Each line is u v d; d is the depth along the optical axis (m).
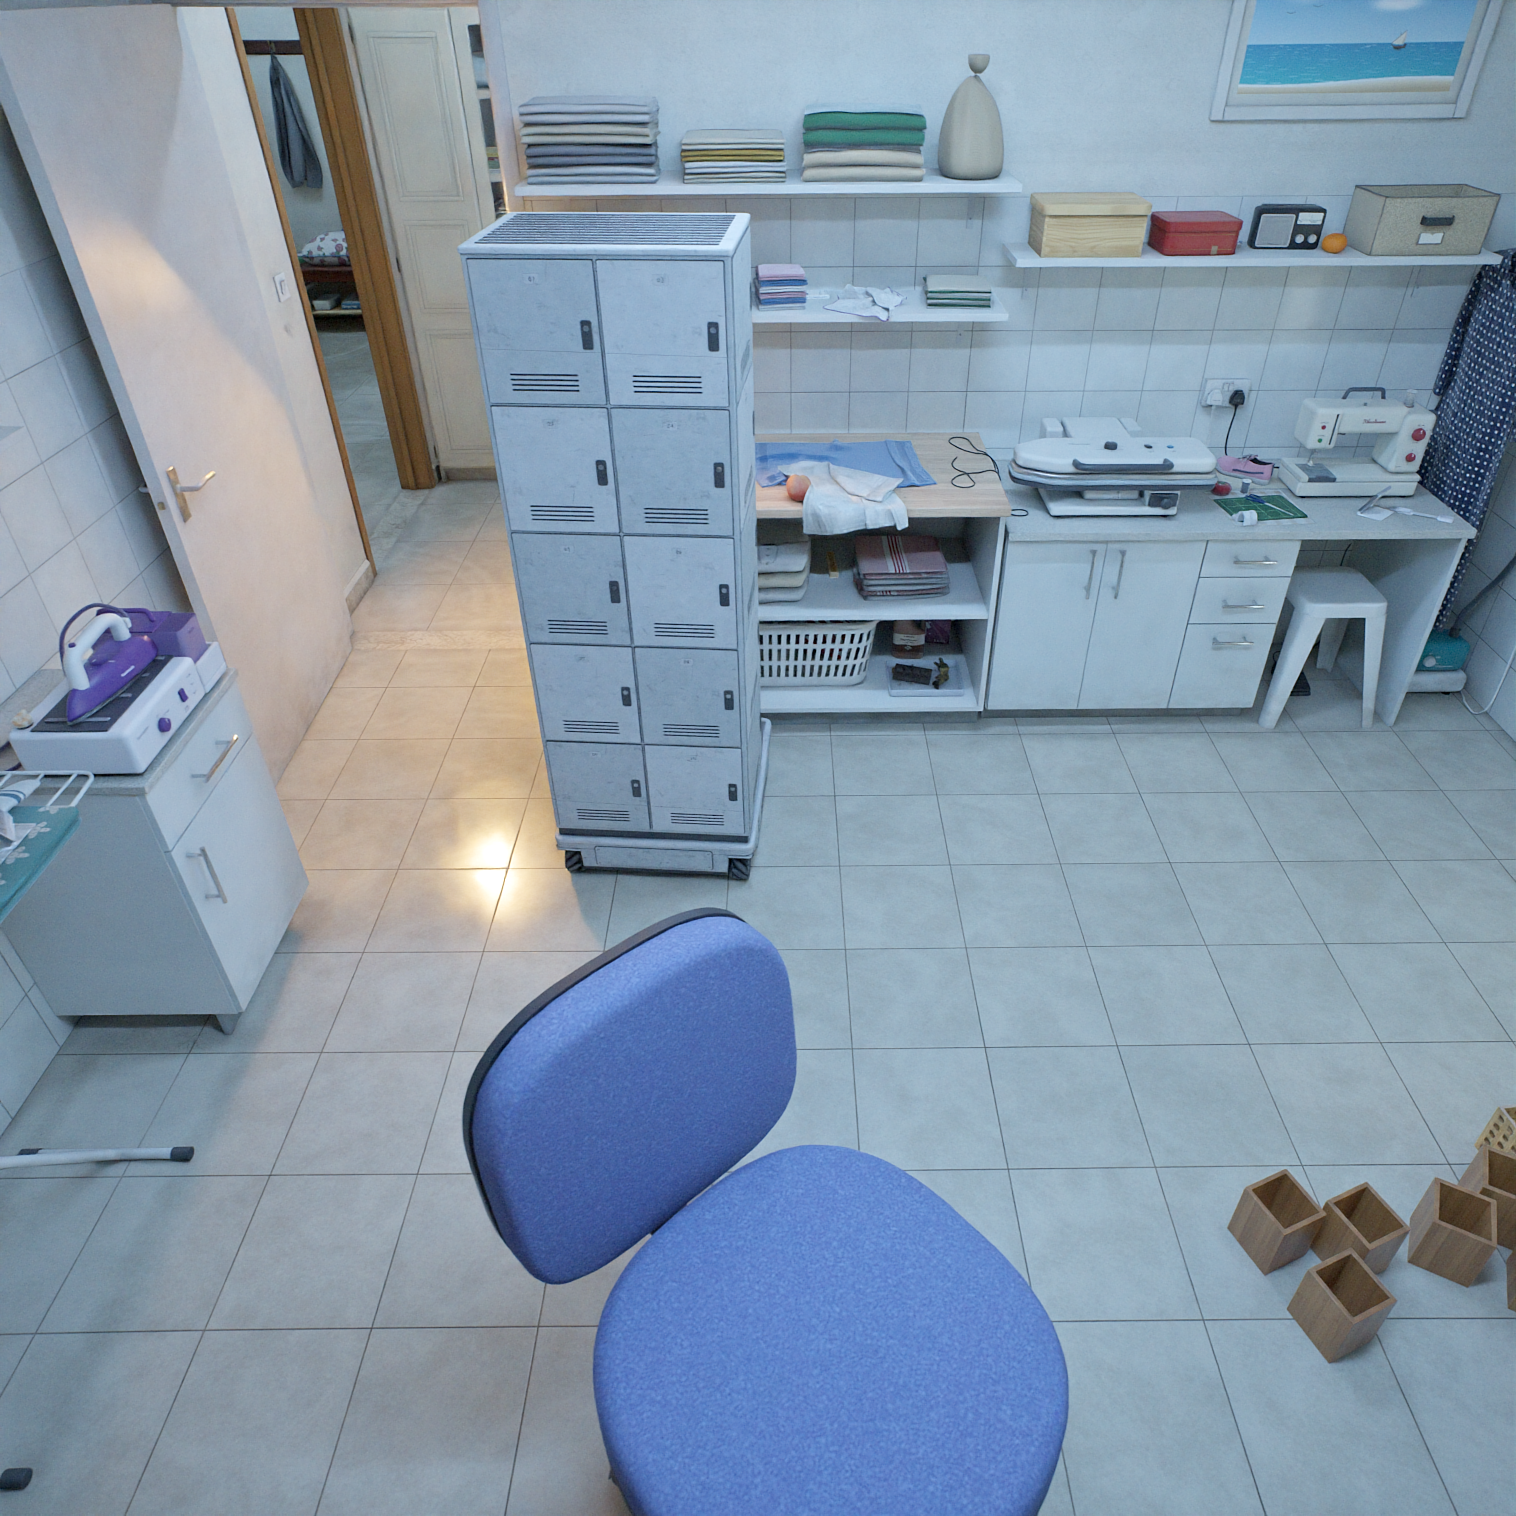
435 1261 2.196
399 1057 2.611
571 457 2.368
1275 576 3.388
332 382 6.926
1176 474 3.275
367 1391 1.995
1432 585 3.469
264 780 2.734
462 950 2.897
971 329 3.491
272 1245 2.225
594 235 2.201
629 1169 1.611
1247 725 3.742
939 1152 2.397
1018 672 3.591
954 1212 1.692
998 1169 2.362
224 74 3.457
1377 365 3.569
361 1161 2.382
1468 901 3.032
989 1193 2.315
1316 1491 1.861
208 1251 2.215
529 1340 2.068
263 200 3.708
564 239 2.163
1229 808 3.373
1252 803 3.393
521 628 4.313
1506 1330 2.080
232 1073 2.573
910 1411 1.445
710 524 2.439
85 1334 2.083
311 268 7.578
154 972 2.531
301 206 7.782
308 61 4.392
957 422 3.673
